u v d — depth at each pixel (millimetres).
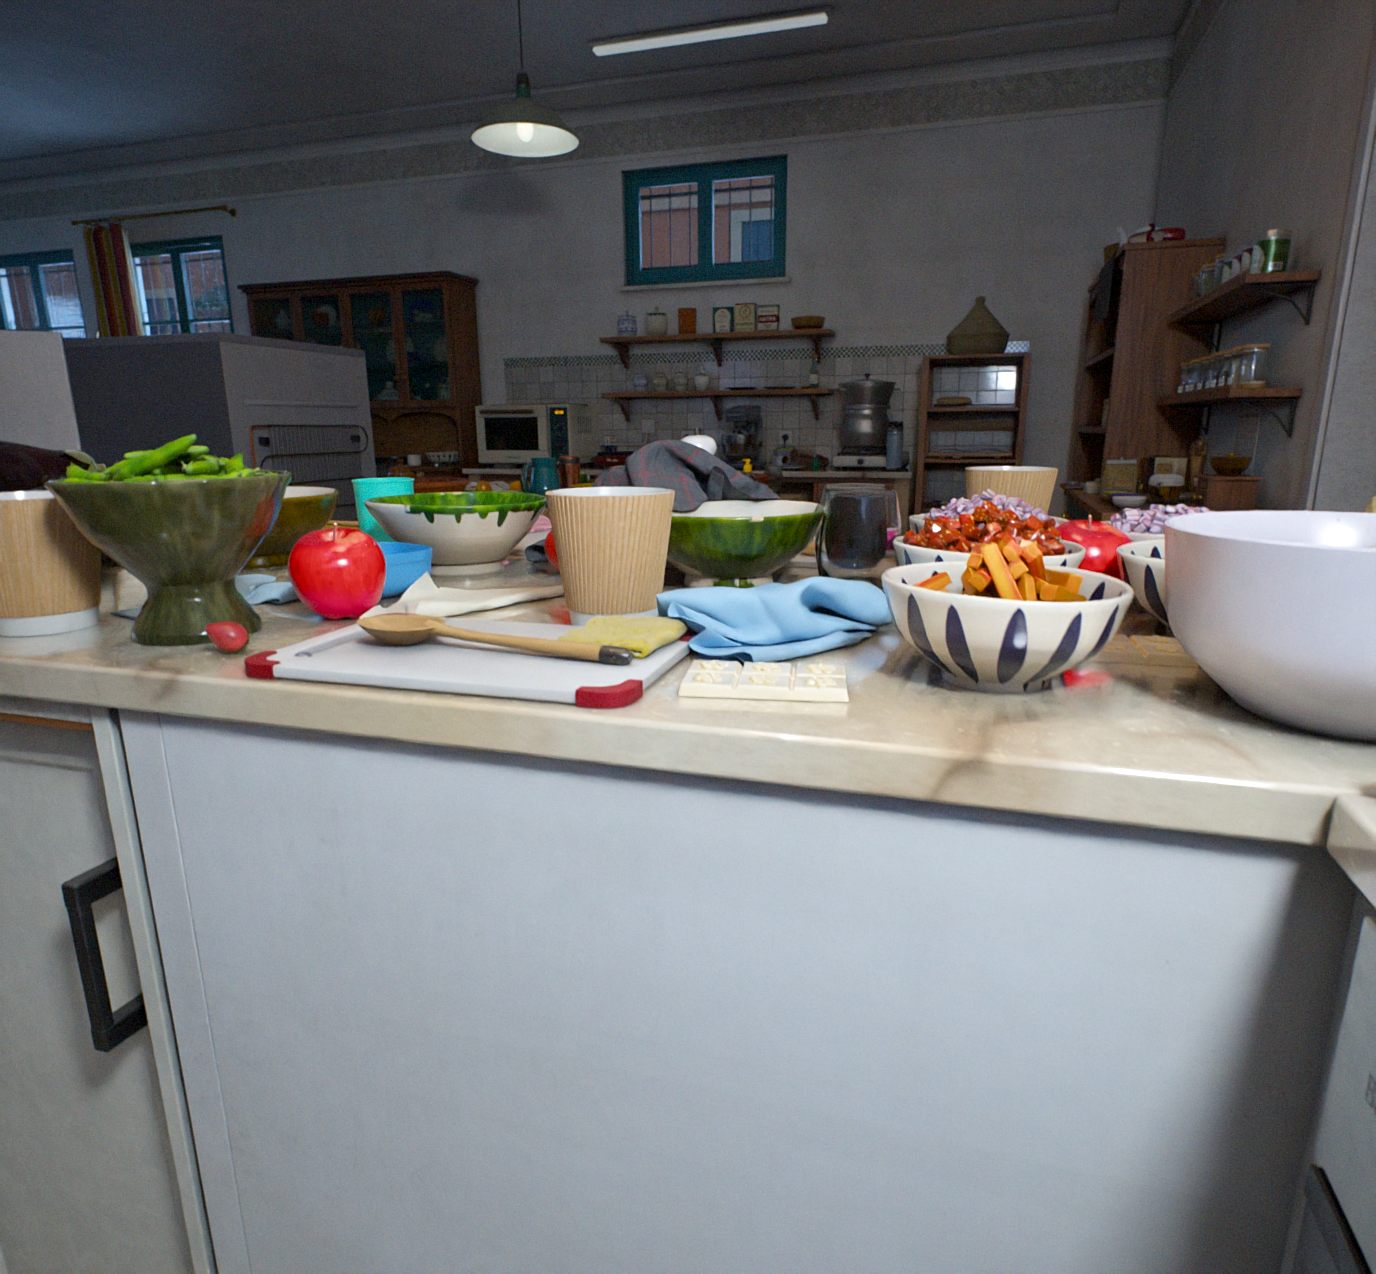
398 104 5131
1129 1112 469
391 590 835
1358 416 2029
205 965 665
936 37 4272
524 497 1054
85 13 3985
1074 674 575
